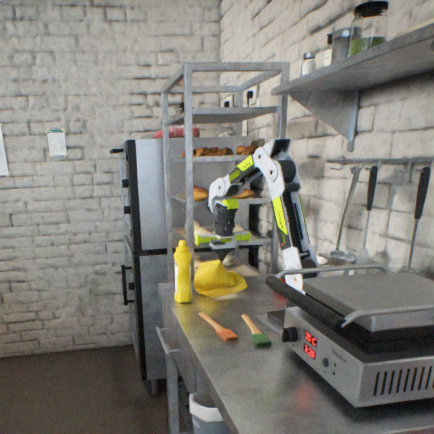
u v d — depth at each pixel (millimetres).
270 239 1683
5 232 2825
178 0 2513
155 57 2605
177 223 2183
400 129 1196
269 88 2005
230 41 2454
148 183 2087
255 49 2125
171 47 2596
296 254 1052
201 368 948
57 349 3198
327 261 1494
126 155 2097
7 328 3079
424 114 1101
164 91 1794
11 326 3068
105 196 2853
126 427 2263
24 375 2865
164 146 1913
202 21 2575
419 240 1155
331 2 1442
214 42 2623
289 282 1088
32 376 2847
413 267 1190
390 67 993
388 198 1272
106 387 2672
